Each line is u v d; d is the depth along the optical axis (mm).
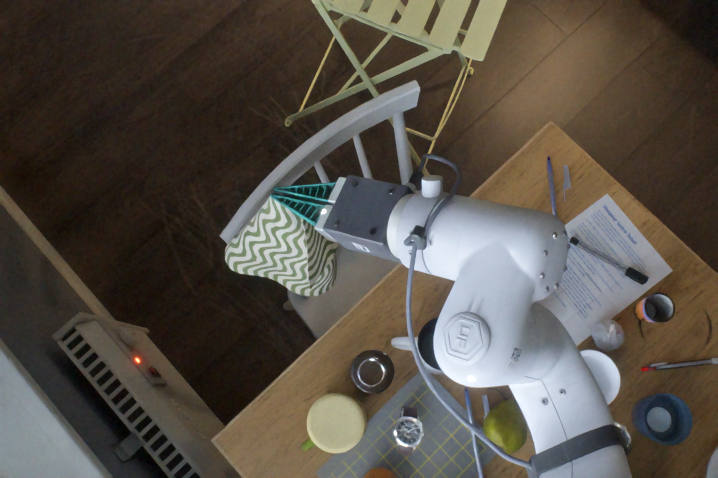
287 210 772
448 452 1062
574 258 1137
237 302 1860
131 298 1863
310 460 1062
